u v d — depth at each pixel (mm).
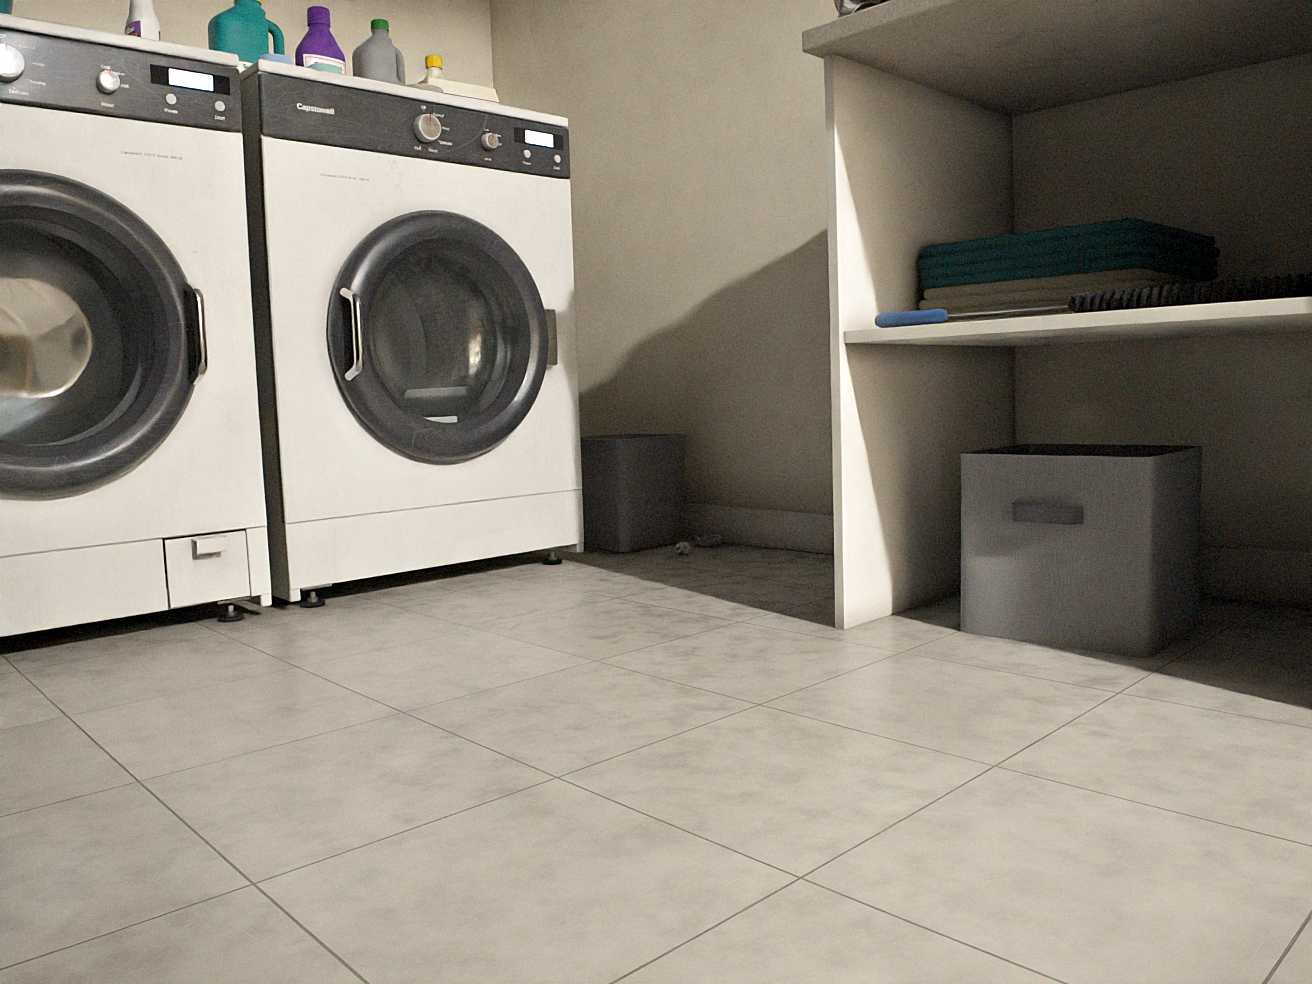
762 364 2342
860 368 1540
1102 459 1330
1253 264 1569
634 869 786
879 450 1585
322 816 904
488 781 979
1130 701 1144
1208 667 1263
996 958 641
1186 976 608
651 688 1273
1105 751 994
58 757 1072
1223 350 1615
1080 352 1791
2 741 1127
